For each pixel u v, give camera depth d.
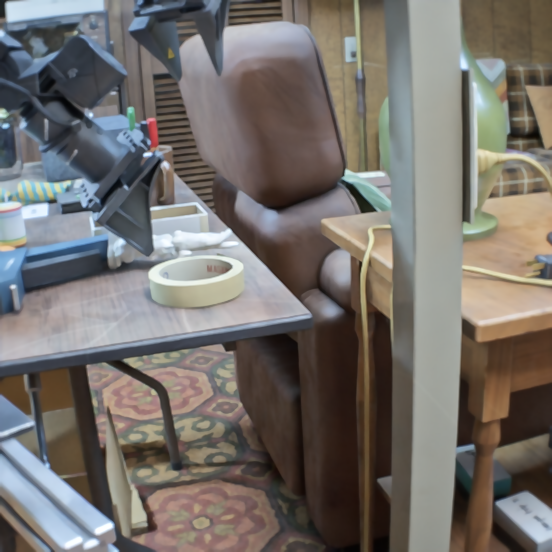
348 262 1.273
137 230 0.850
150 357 2.485
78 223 1.123
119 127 1.497
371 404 1.183
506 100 3.383
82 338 0.688
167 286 0.749
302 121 1.266
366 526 1.096
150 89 3.267
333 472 1.348
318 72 1.264
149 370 2.389
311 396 1.356
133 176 0.822
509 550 1.034
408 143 0.659
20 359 0.652
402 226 0.698
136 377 1.725
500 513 1.043
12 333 0.708
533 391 1.424
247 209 1.451
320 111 1.274
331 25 3.395
